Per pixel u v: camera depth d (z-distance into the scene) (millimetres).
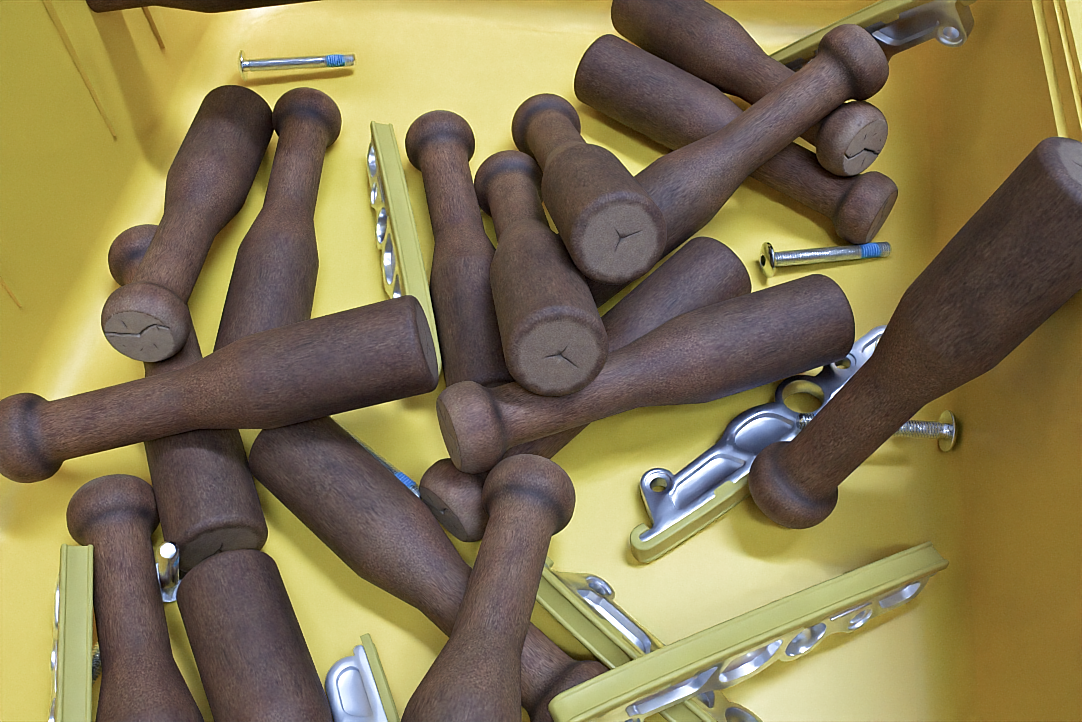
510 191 396
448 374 362
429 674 270
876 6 388
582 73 445
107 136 416
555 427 331
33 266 376
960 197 381
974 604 316
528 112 432
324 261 423
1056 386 274
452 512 331
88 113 401
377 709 309
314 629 334
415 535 322
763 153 387
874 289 408
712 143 385
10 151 357
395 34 505
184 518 324
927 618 330
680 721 297
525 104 434
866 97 390
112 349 401
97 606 317
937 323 270
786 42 494
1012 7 346
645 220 325
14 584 346
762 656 304
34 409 331
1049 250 245
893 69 480
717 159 382
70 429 328
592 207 321
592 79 444
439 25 509
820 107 385
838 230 409
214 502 327
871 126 390
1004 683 285
